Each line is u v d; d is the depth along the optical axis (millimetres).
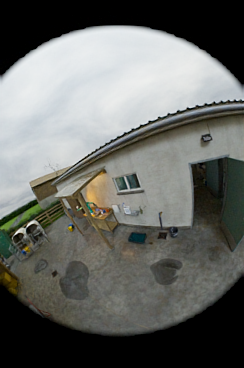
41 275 1314
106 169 2885
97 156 2588
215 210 1869
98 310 518
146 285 1033
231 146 803
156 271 1302
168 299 510
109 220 3998
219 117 752
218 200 2094
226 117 633
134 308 527
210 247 1053
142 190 2434
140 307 524
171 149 1672
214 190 2369
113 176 2838
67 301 632
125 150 2282
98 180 3300
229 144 824
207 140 1065
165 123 1282
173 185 1931
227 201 1082
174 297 496
